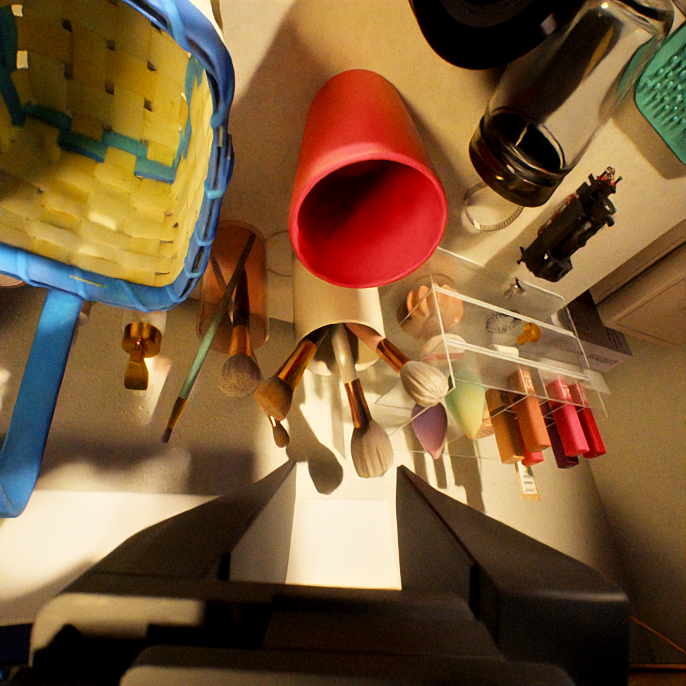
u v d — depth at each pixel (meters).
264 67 0.281
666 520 0.655
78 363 0.396
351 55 0.281
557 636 0.060
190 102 0.269
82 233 0.275
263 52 0.274
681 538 0.635
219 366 0.470
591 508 0.719
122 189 0.294
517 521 0.613
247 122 0.310
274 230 0.396
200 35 0.150
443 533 0.083
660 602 0.646
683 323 0.563
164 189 0.304
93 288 0.268
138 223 0.291
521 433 0.457
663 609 0.642
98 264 0.274
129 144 0.301
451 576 0.077
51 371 0.247
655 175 0.393
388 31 0.272
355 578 0.401
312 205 0.311
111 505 0.324
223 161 0.188
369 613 0.056
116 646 0.053
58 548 0.297
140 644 0.053
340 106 0.259
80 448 0.368
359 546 0.417
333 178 0.341
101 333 0.418
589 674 0.060
